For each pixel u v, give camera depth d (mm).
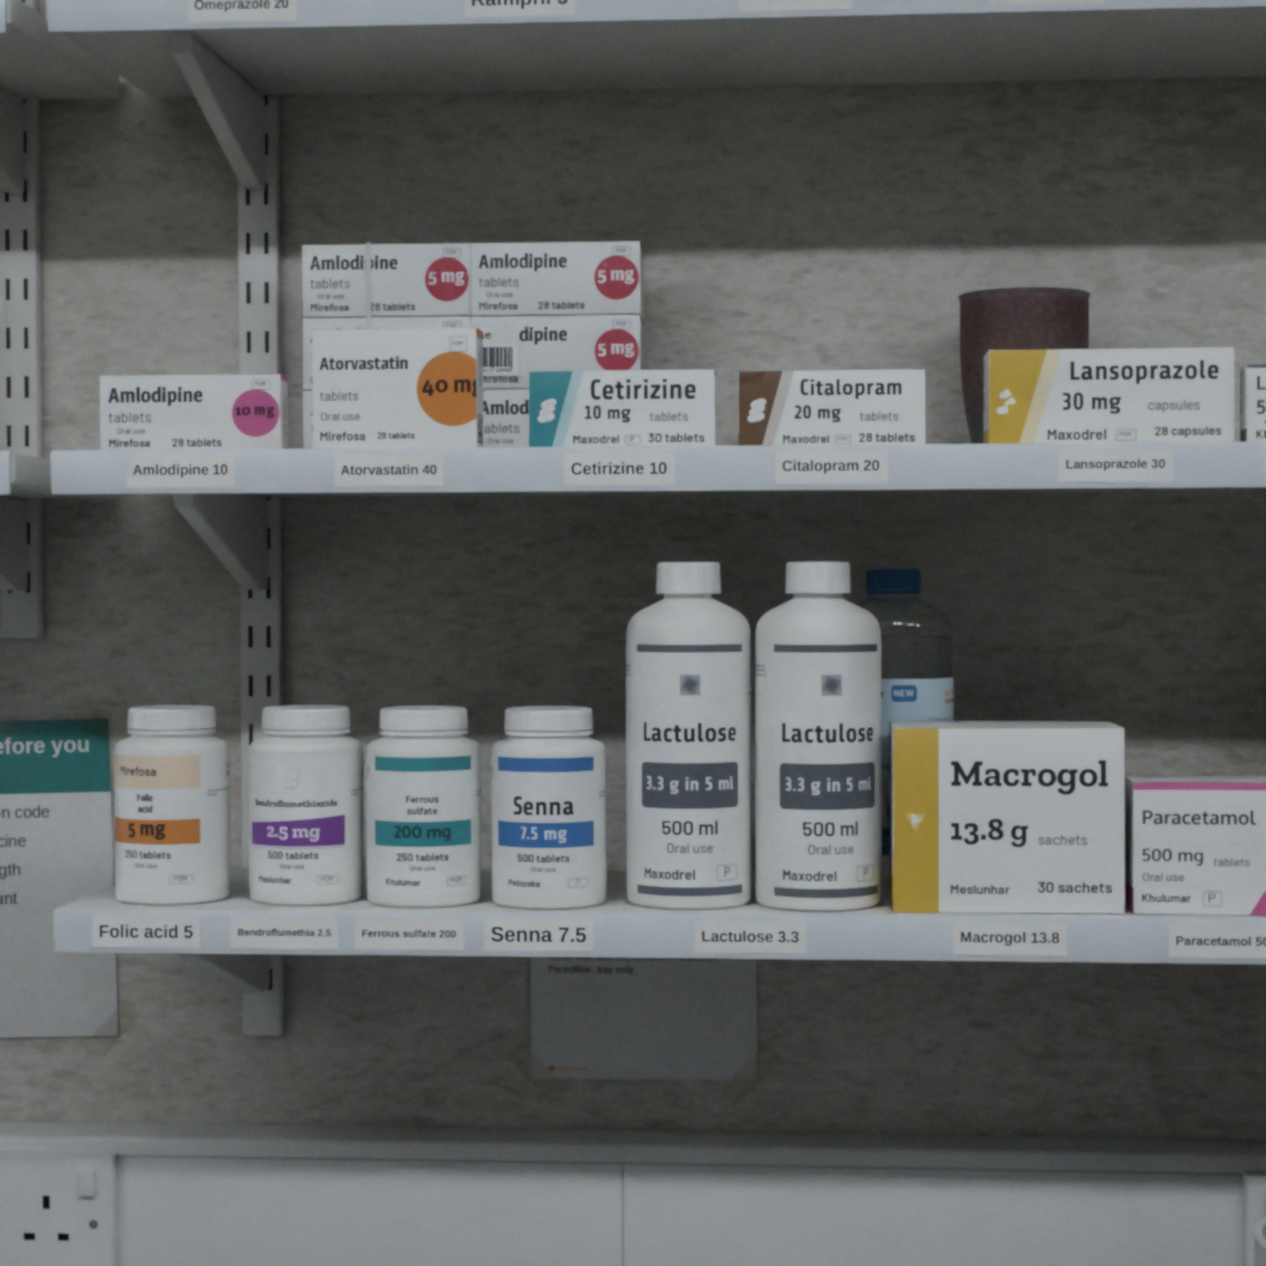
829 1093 1546
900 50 1423
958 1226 1496
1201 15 1340
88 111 1573
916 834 1335
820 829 1337
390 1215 1524
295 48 1415
